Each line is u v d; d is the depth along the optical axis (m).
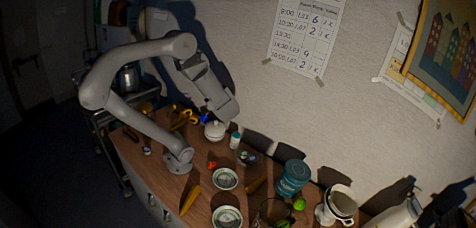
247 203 0.538
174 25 0.767
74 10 1.569
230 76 0.702
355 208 0.418
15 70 1.197
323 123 0.537
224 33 0.626
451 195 0.212
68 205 0.971
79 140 1.588
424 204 0.319
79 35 1.877
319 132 0.560
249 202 0.542
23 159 1.056
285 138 0.663
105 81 0.260
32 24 1.159
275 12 0.474
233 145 0.727
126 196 1.208
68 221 0.862
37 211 0.760
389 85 0.345
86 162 1.391
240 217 0.474
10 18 0.722
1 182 0.665
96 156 1.489
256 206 0.532
